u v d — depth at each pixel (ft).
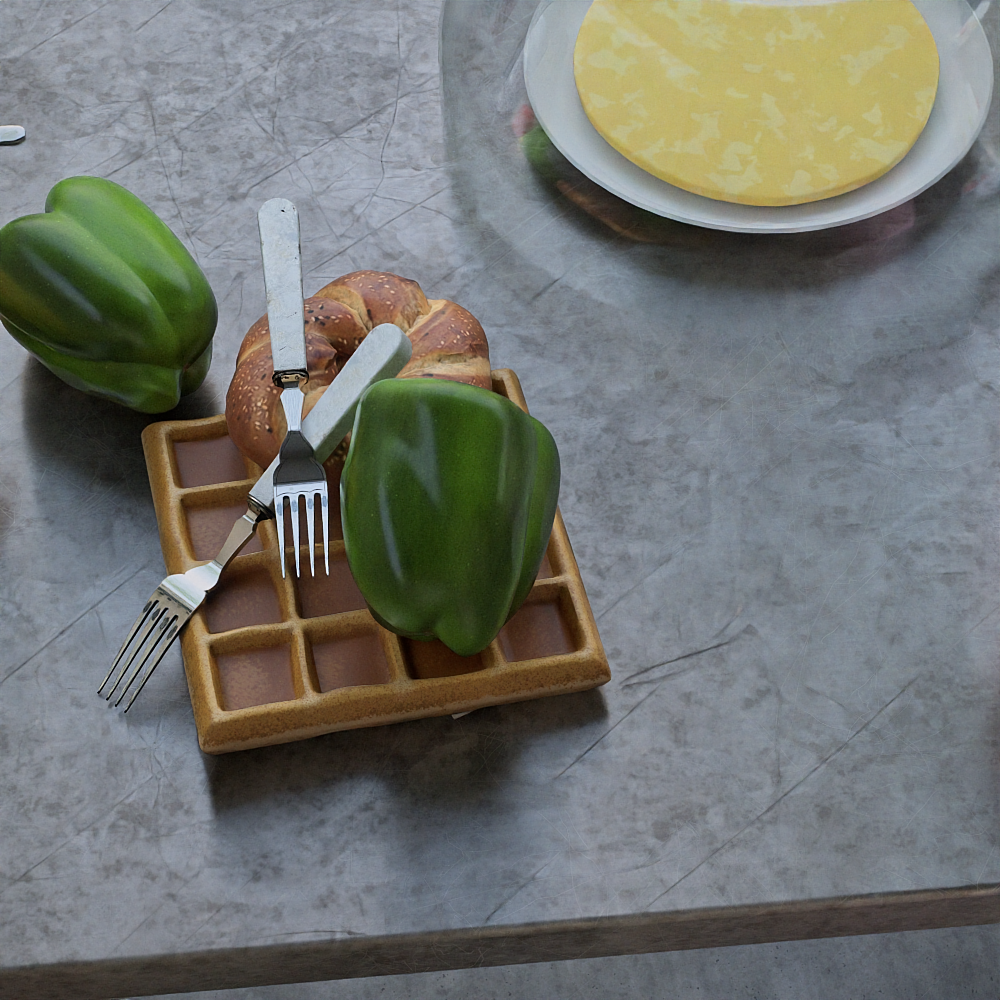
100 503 3.606
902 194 3.839
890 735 3.361
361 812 3.303
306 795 3.319
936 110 3.993
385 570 3.212
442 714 3.351
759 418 3.681
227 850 3.272
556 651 3.381
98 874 3.254
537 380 3.729
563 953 3.255
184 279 3.574
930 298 3.812
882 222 3.905
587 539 3.557
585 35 4.049
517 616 3.416
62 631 3.478
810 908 3.220
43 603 3.506
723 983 5.819
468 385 3.261
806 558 3.532
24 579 3.530
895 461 3.631
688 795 3.311
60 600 3.508
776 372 3.731
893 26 4.050
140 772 3.343
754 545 3.547
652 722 3.378
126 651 3.457
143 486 3.623
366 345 3.455
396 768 3.341
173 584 3.408
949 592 3.495
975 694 3.397
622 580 3.515
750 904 3.217
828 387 3.713
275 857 3.265
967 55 4.031
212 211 3.939
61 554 3.554
